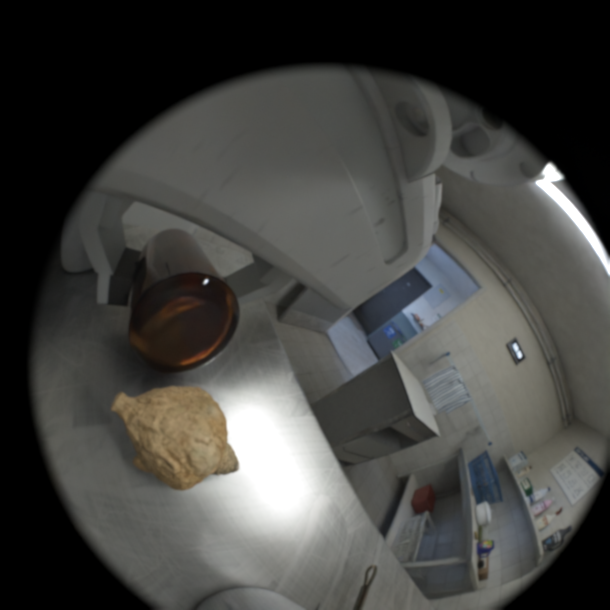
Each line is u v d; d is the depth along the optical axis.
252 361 0.095
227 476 0.052
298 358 1.753
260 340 0.109
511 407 1.137
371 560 0.061
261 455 0.068
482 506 0.660
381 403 0.810
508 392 1.169
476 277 1.296
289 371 0.114
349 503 0.084
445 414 1.593
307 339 2.088
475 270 1.298
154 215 0.199
